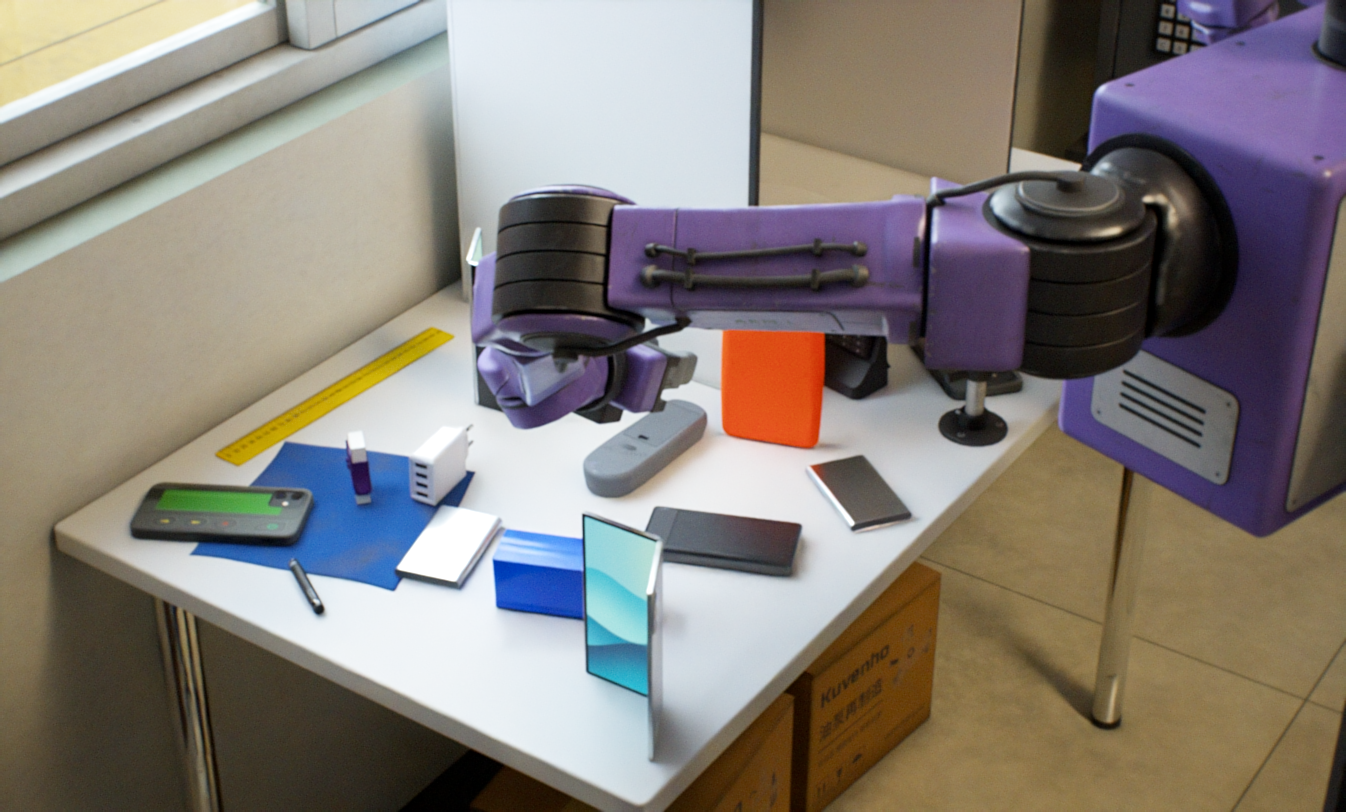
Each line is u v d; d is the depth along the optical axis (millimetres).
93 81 1946
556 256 1223
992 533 3214
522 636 1767
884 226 1185
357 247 2164
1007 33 2384
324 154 2080
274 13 2115
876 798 2702
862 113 2545
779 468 1988
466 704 1690
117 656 2040
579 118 2065
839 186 2509
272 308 2081
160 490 1940
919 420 2061
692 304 1210
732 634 1768
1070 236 1150
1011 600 3067
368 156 2137
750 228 1208
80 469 1924
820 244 1189
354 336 2203
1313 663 2937
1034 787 2719
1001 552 3171
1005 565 3142
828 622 1782
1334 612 3038
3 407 1825
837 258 1190
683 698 1695
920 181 2520
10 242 1845
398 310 2253
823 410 2078
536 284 1223
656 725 1642
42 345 1842
